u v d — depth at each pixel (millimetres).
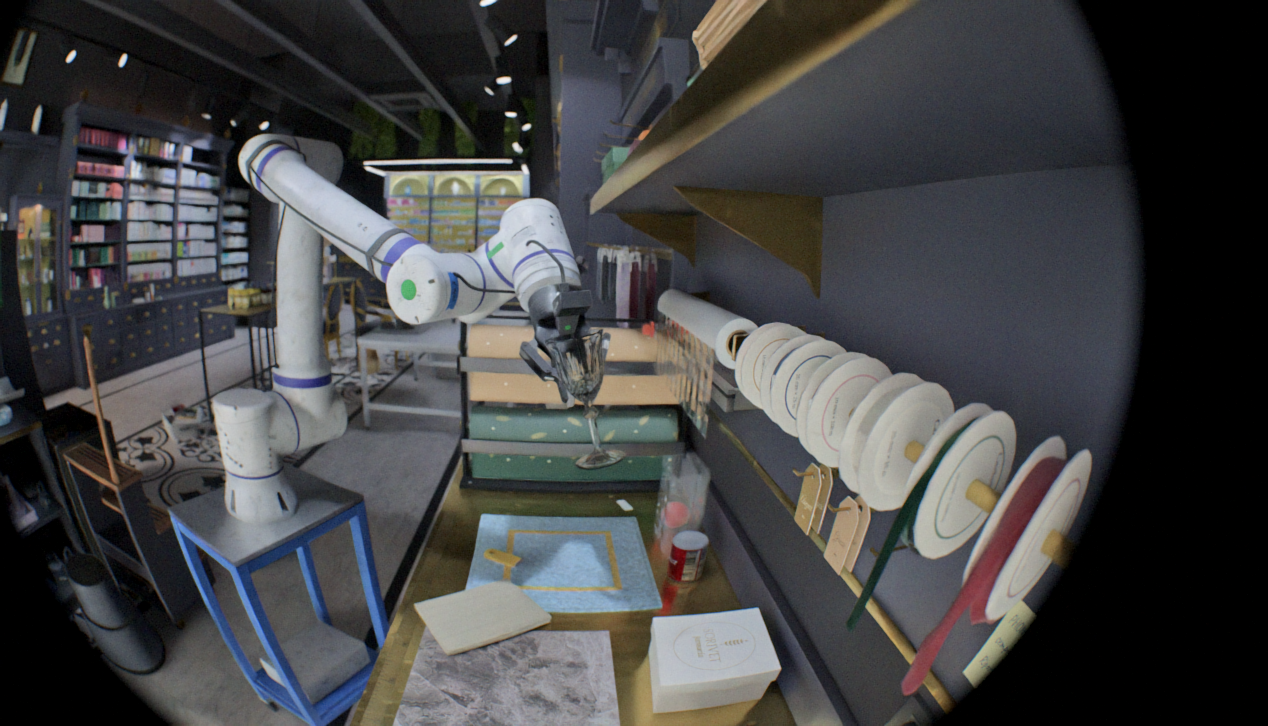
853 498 473
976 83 129
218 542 816
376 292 11305
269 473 994
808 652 459
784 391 459
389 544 2344
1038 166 206
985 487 185
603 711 491
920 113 187
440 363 5599
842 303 564
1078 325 173
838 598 460
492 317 1294
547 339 753
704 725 433
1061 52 69
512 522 1079
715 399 700
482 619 704
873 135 250
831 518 513
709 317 779
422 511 2758
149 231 5030
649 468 1271
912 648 253
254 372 3488
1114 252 131
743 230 623
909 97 170
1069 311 185
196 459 2825
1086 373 156
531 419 1276
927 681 197
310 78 7701
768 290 815
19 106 2249
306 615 1598
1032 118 135
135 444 2718
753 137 305
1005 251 269
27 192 2720
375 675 530
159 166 5375
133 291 4658
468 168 13201
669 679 481
